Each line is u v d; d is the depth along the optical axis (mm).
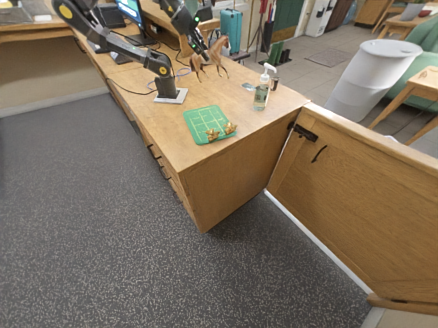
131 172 1649
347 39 4049
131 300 1044
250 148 748
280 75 2992
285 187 1150
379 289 931
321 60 3340
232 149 657
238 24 2634
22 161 1743
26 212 1407
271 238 1253
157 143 607
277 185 1212
